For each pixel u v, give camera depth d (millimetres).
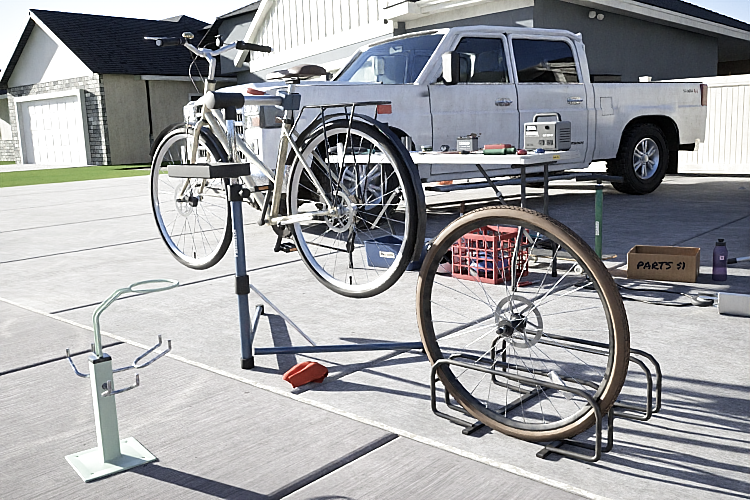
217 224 7282
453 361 2187
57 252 5888
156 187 3653
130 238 6528
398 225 6701
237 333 3324
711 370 2610
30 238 6783
